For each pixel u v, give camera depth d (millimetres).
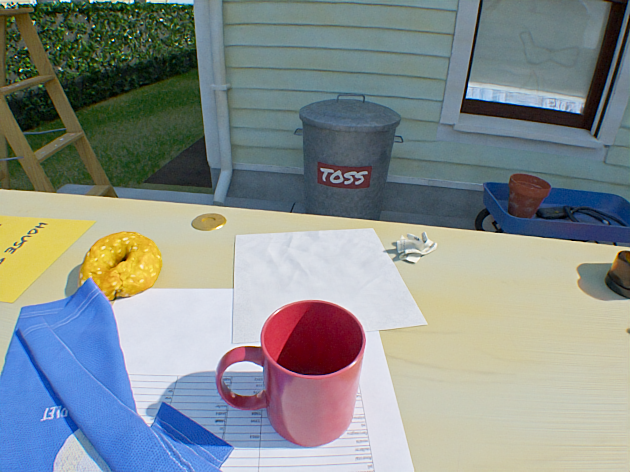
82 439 283
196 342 389
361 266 517
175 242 556
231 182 2338
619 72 1665
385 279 493
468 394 343
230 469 276
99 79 4844
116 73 5251
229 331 405
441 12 1688
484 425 314
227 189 2190
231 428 307
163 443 268
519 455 287
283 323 311
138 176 2557
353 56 1861
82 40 4425
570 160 1971
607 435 296
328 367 350
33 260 499
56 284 458
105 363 347
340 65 1890
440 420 319
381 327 417
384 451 294
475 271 516
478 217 1999
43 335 368
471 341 402
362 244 565
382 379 357
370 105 1682
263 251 541
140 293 452
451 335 410
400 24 1741
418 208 2259
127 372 341
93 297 404
